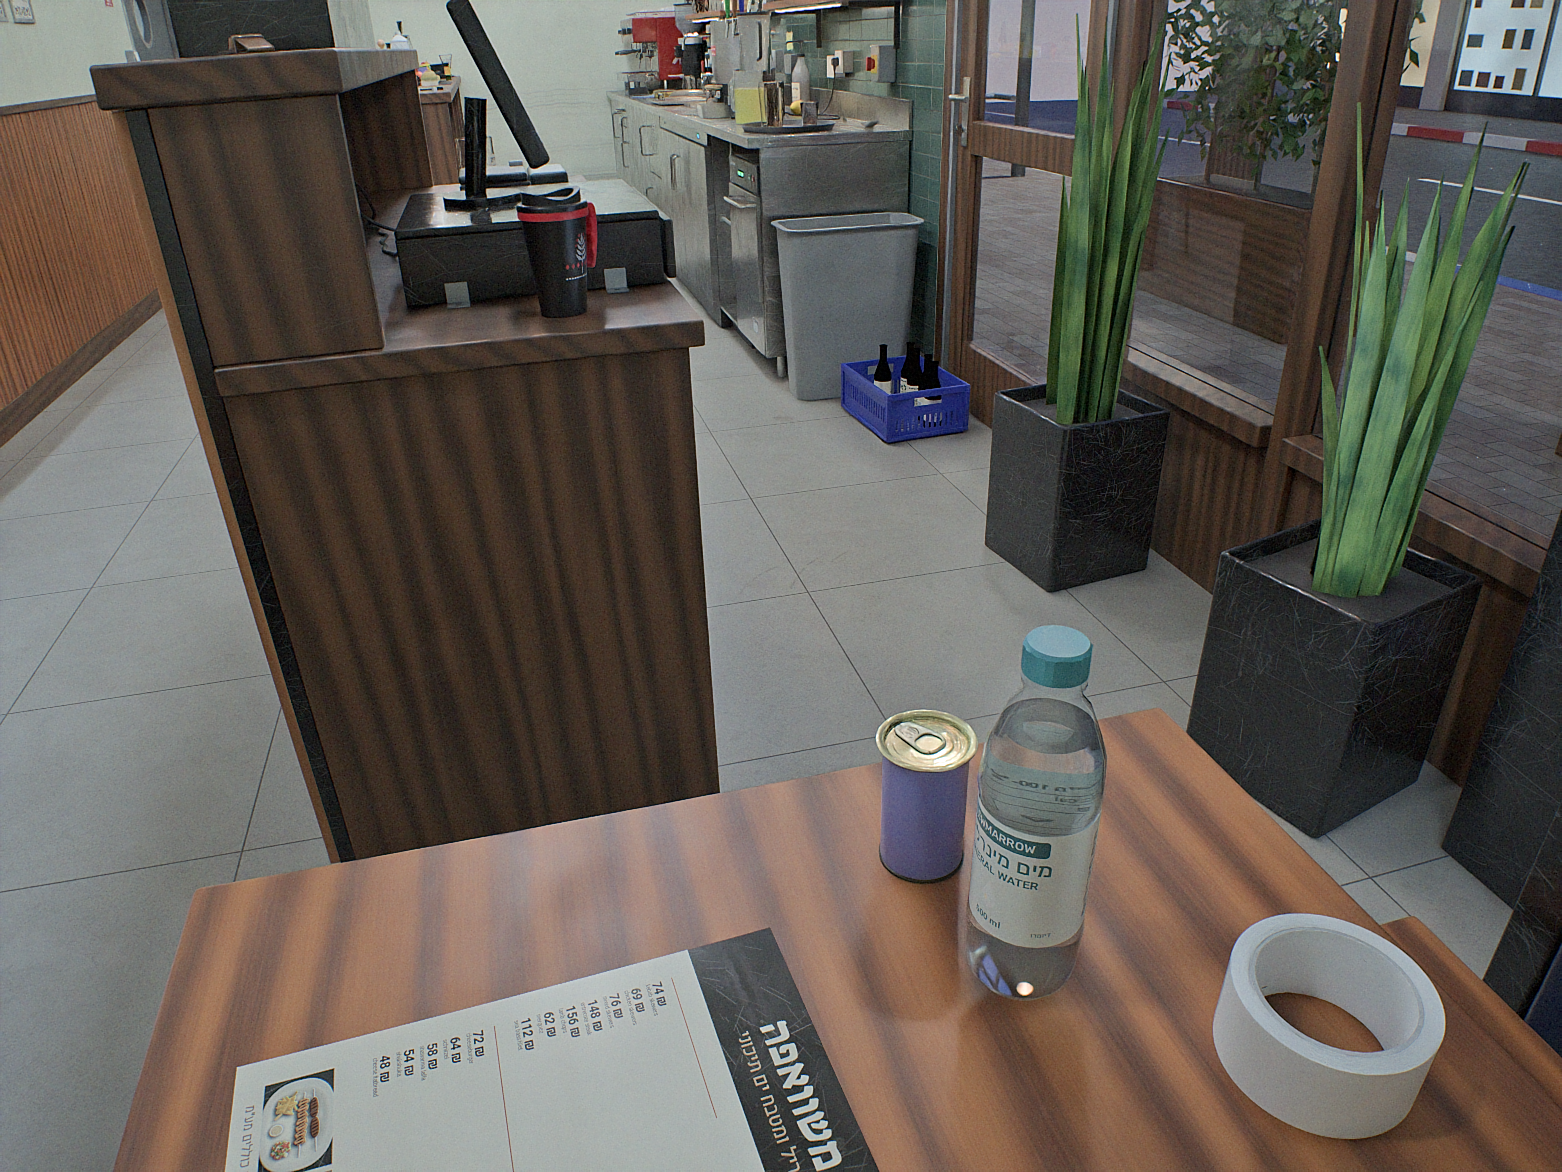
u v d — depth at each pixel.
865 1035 0.543
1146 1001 0.555
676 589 1.477
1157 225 5.068
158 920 1.621
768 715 2.083
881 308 3.712
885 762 0.620
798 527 2.860
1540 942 0.912
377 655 1.404
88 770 1.971
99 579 2.705
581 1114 0.503
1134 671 2.182
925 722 0.640
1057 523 2.403
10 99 4.102
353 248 1.168
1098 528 2.456
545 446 1.333
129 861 1.743
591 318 1.325
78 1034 1.425
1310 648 1.626
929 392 3.361
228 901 0.639
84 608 2.562
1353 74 1.782
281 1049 0.541
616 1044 0.539
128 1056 1.393
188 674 2.274
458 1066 0.529
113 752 2.022
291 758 1.995
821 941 0.601
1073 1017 0.548
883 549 2.726
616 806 1.624
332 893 0.644
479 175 1.551
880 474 3.180
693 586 1.482
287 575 1.321
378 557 1.342
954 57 3.283
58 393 4.223
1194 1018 0.544
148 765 1.983
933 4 3.397
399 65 1.902
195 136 1.076
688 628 1.511
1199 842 0.663
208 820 1.836
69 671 2.297
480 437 1.306
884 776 0.626
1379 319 1.448
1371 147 1.830
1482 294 1.442
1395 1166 0.464
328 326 1.199
